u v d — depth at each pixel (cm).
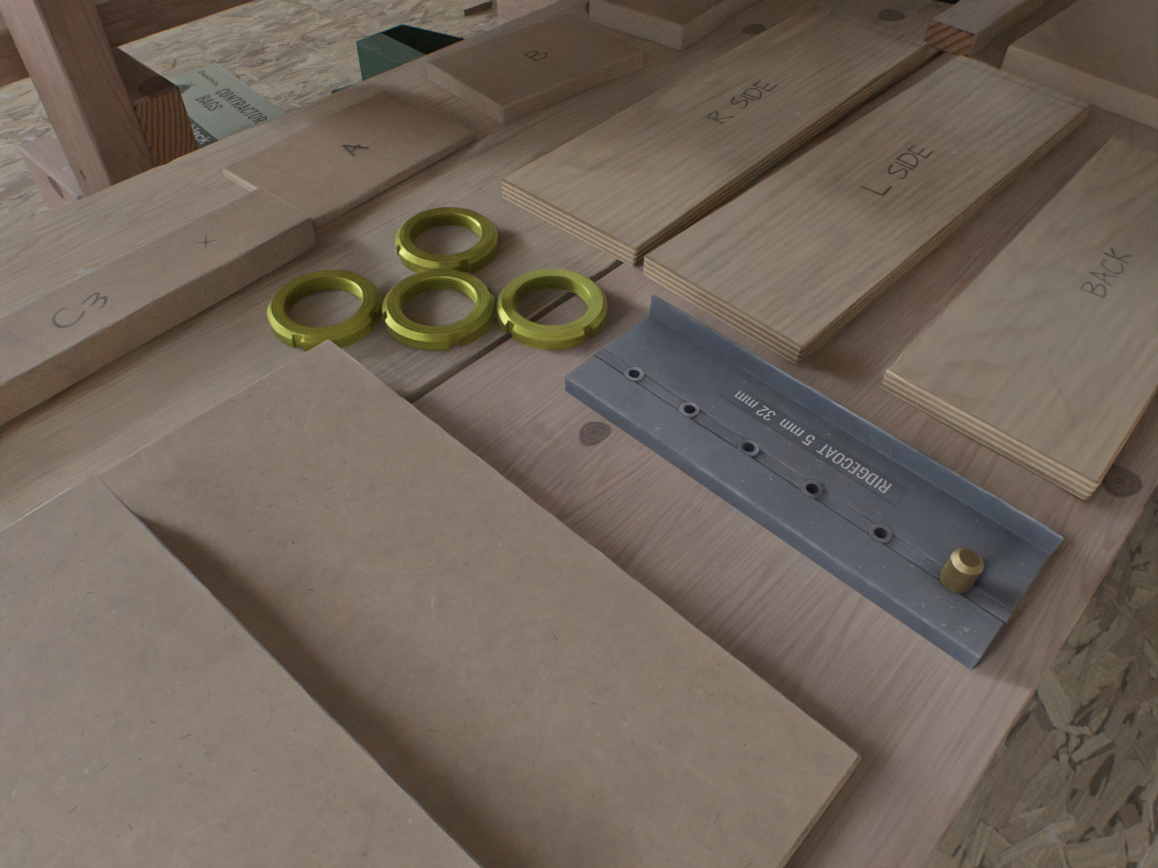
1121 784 60.4
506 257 46.7
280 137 54.4
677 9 64.3
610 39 62.0
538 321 43.3
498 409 39.2
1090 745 62.2
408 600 30.4
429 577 31.1
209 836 23.2
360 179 50.4
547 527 32.6
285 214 45.6
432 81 59.7
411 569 31.3
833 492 35.2
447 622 29.9
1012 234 49.4
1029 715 63.7
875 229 47.1
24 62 63.3
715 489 36.0
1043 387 39.2
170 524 32.3
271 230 44.7
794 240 46.2
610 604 30.5
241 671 26.4
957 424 38.7
